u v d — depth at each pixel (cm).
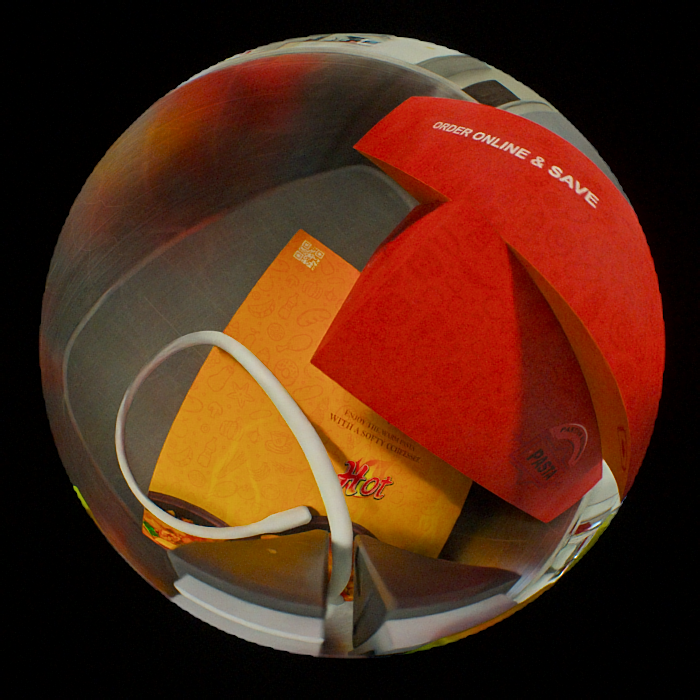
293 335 14.2
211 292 17.9
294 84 9.1
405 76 11.6
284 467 12.6
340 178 25.9
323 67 7.9
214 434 11.3
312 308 15.0
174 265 16.6
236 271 19.1
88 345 11.7
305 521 11.2
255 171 17.1
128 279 14.4
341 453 14.2
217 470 10.9
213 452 11.0
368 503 14.4
